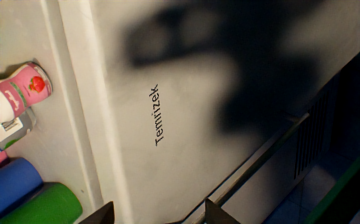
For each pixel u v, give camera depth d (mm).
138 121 654
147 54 618
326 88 1394
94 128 645
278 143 889
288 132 906
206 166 825
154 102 664
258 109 881
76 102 659
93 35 548
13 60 685
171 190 775
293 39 878
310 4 875
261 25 784
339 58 1057
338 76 1424
